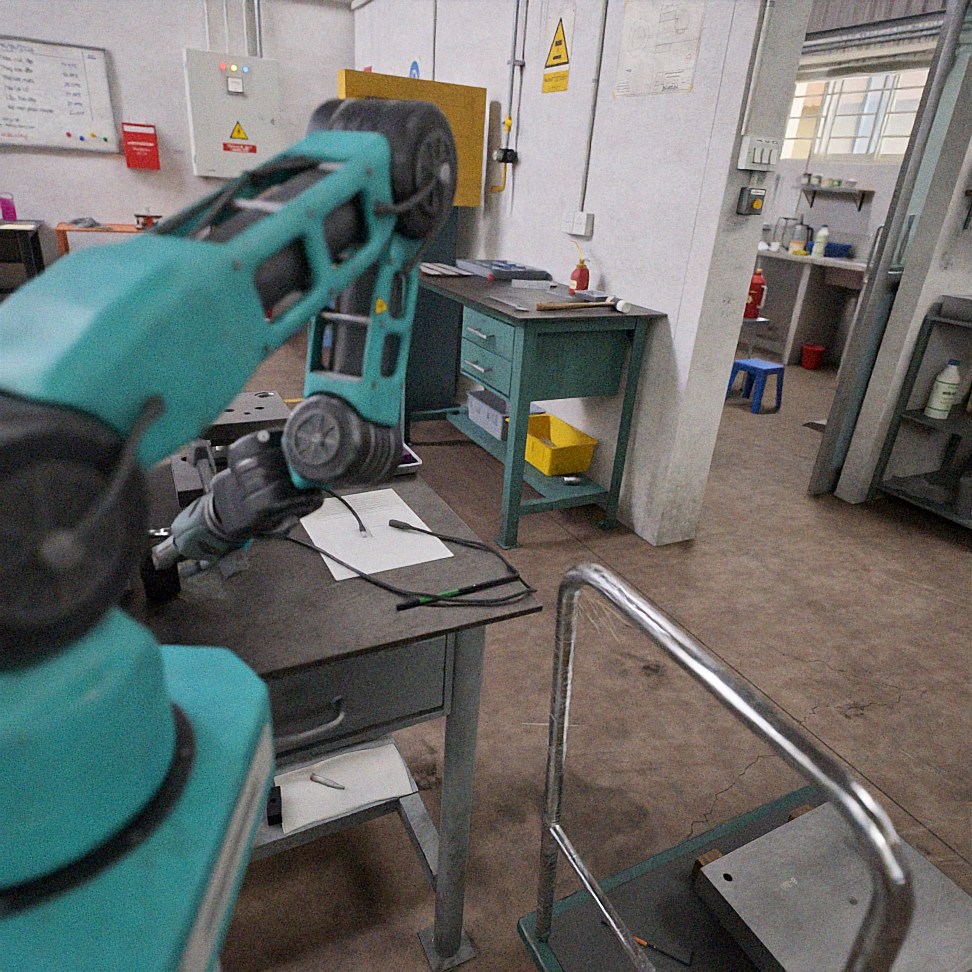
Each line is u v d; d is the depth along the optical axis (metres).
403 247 0.541
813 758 0.485
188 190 4.737
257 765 0.435
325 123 0.511
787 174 5.964
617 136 2.471
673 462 2.443
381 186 0.485
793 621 2.185
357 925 1.213
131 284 0.331
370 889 1.275
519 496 2.432
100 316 0.317
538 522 2.704
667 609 2.200
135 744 0.348
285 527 0.597
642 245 2.427
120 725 0.335
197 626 0.766
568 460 2.722
